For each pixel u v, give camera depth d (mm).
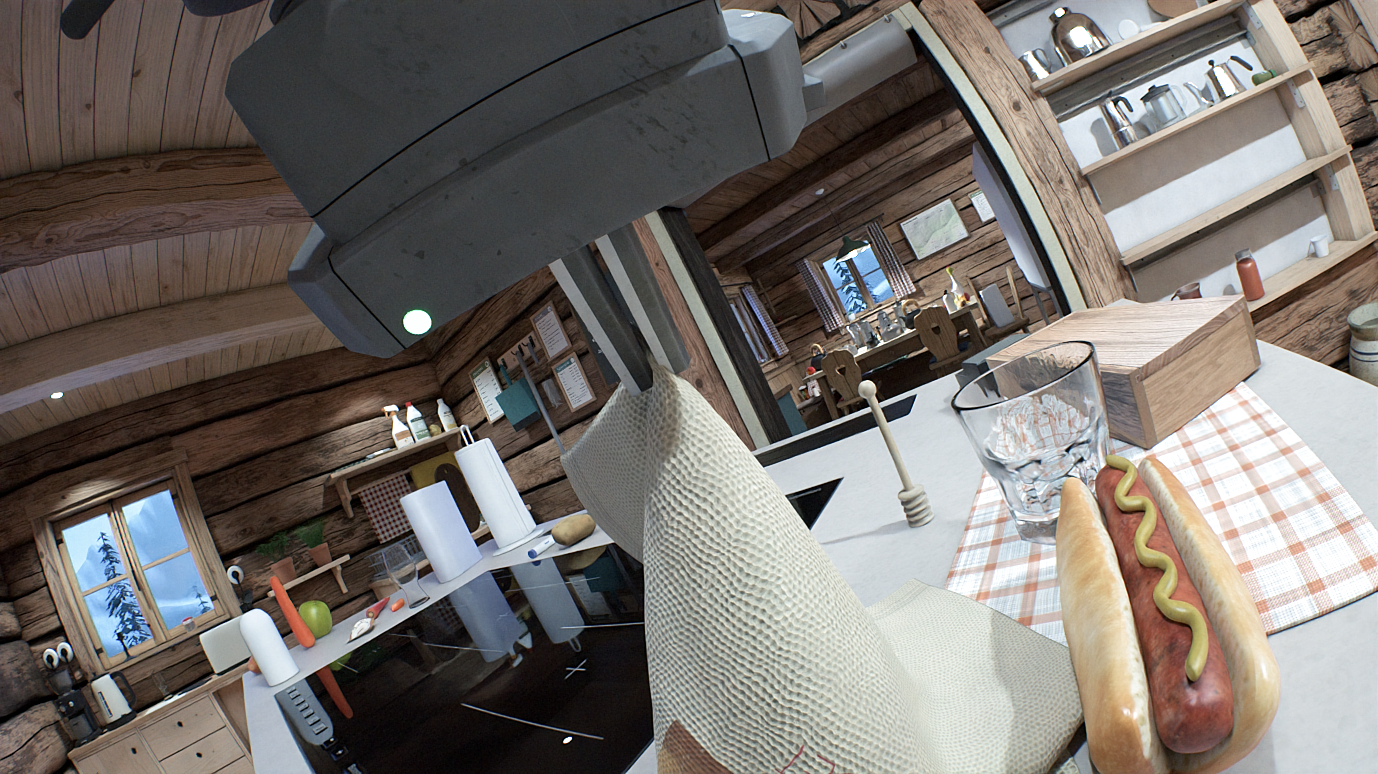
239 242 1196
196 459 1617
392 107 62
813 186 3441
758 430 1854
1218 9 645
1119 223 1173
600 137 77
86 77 346
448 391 2882
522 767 228
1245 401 182
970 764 108
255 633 599
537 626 483
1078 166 1103
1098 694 83
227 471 1737
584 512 1216
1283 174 735
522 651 424
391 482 2359
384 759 271
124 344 974
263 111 51
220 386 1818
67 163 442
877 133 3066
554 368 2318
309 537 1874
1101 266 1142
